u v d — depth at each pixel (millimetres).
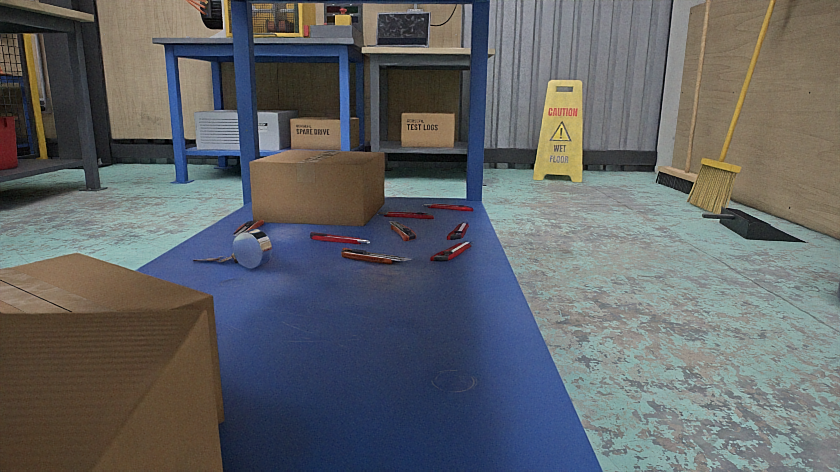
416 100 3678
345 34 2891
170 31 3609
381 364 680
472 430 548
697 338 1176
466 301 892
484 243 1242
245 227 1314
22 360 266
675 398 939
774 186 2422
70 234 1966
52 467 190
